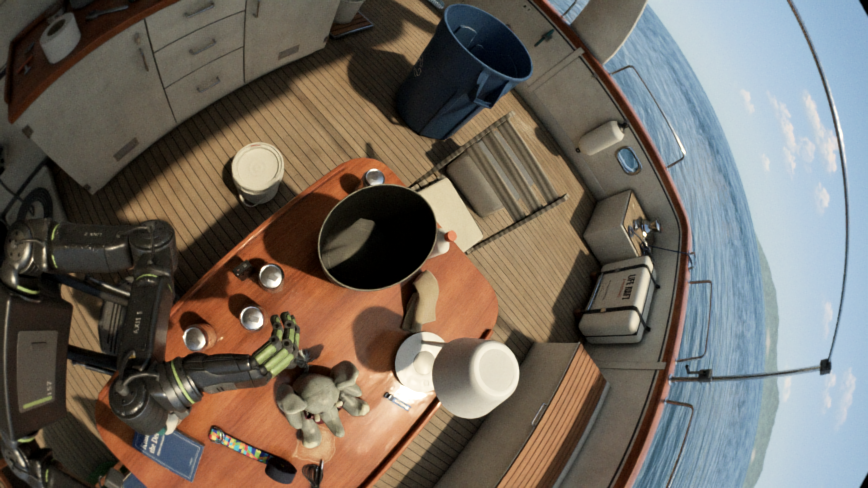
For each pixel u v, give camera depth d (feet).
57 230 0.760
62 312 0.902
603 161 8.497
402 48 6.977
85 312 2.635
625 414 4.930
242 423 1.962
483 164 4.283
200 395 0.829
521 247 7.240
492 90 4.893
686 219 7.396
